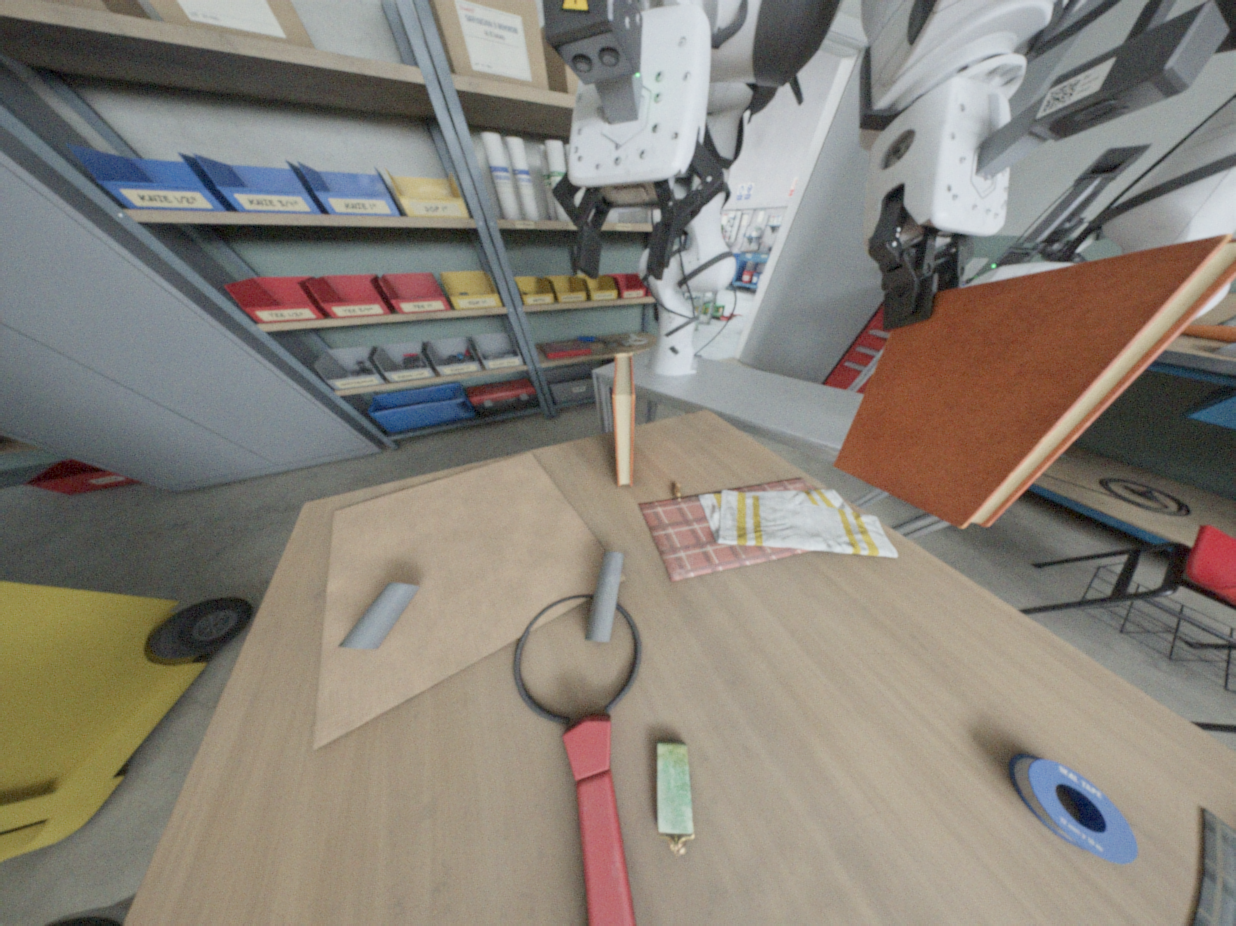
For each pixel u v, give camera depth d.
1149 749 0.229
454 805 0.201
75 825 0.602
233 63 0.703
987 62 0.163
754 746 0.227
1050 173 1.257
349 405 1.373
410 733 0.230
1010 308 0.176
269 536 1.193
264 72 0.742
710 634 0.289
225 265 1.127
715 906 0.173
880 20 0.181
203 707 0.770
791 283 2.134
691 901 0.174
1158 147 1.061
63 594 0.644
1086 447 1.477
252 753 0.220
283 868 0.181
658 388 0.834
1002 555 1.173
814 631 0.293
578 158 0.214
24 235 0.729
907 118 0.181
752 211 5.715
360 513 0.399
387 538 0.368
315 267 1.227
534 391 1.779
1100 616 0.989
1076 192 0.862
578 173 0.219
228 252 1.086
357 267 1.278
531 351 1.525
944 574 0.344
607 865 0.172
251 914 0.169
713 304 3.756
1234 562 0.722
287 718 0.236
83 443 1.093
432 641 0.277
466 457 1.621
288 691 0.249
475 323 1.649
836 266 1.857
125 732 0.676
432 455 1.631
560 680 0.258
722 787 0.210
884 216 0.203
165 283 0.876
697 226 0.600
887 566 0.351
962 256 0.222
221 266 1.121
